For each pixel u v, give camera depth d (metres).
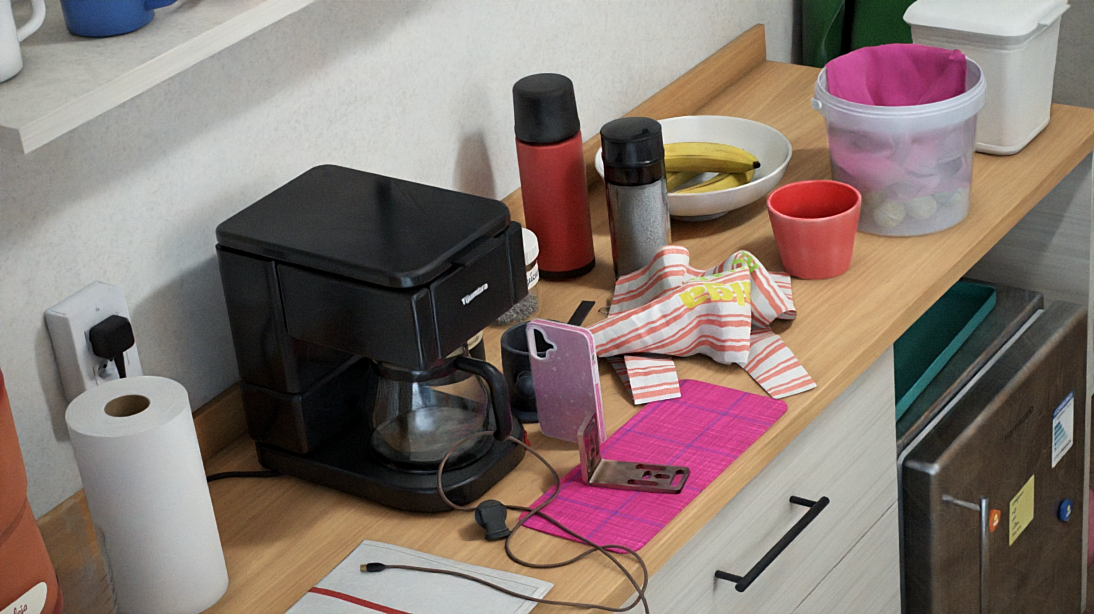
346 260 2.175
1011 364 2.976
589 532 2.250
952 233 2.754
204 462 2.437
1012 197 2.826
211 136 2.352
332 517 2.319
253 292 2.265
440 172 2.703
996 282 3.241
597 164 2.838
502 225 2.237
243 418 2.476
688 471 2.321
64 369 2.234
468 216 2.238
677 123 2.944
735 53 3.206
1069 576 3.289
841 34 3.336
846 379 2.504
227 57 2.346
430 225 2.227
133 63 1.925
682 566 2.321
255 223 2.260
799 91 3.176
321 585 2.207
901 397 2.914
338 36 2.488
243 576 2.240
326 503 2.344
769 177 2.765
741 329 2.492
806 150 3.002
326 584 2.207
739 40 3.212
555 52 2.851
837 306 2.618
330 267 2.184
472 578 2.188
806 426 2.446
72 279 2.230
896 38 3.270
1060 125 3.001
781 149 2.861
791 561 2.540
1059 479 3.157
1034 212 3.149
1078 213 3.111
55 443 2.262
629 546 2.222
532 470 2.365
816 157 2.980
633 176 2.598
